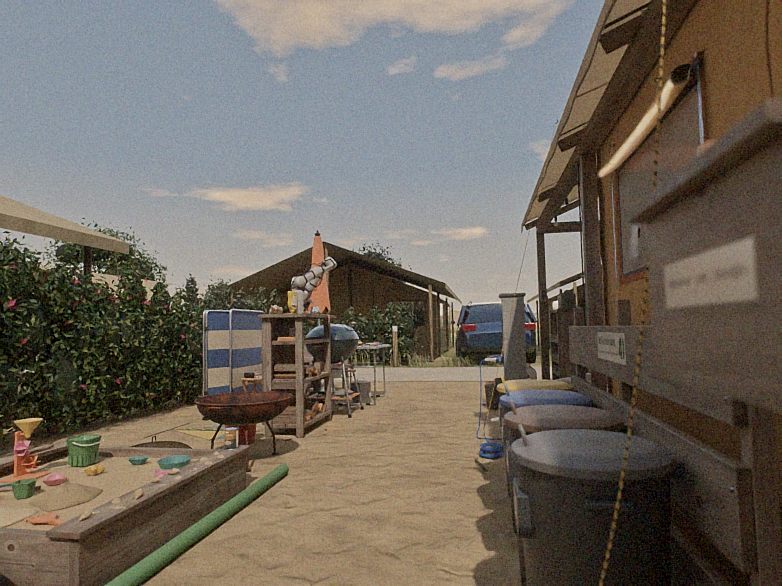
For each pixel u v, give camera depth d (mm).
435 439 3990
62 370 4298
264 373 4239
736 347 434
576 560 1125
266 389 4227
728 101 1604
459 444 3818
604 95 2653
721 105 1646
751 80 1438
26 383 4338
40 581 1684
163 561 1880
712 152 418
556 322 5937
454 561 1913
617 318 1932
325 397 4919
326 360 4938
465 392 6826
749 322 411
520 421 1646
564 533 1141
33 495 2267
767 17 1342
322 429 4495
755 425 986
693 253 515
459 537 2129
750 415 989
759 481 980
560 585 1149
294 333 4469
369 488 2822
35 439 4323
